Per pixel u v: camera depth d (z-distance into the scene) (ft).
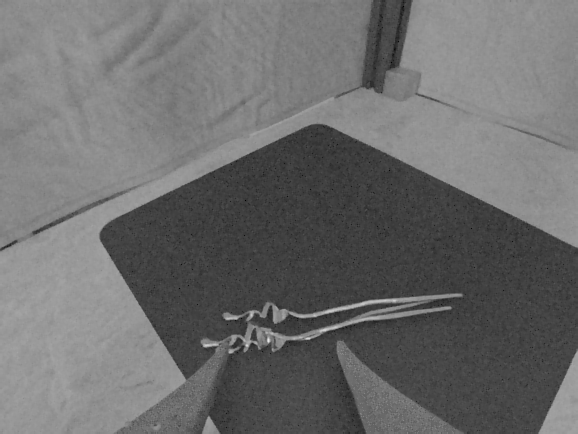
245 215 0.983
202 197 1.050
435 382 0.626
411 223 0.943
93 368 0.672
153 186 1.120
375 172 1.126
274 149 1.248
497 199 1.031
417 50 1.514
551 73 1.176
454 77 1.455
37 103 0.821
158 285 0.806
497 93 1.335
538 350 0.664
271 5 1.106
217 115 1.220
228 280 0.812
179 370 0.667
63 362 0.682
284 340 0.687
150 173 1.131
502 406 0.590
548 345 0.670
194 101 1.122
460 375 0.633
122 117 0.969
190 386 0.435
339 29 1.402
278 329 0.715
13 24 0.710
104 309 0.774
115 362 0.681
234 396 0.617
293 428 0.576
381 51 1.501
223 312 0.748
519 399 0.598
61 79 0.826
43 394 0.635
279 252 0.875
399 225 0.938
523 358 0.653
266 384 0.631
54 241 0.941
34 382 0.652
